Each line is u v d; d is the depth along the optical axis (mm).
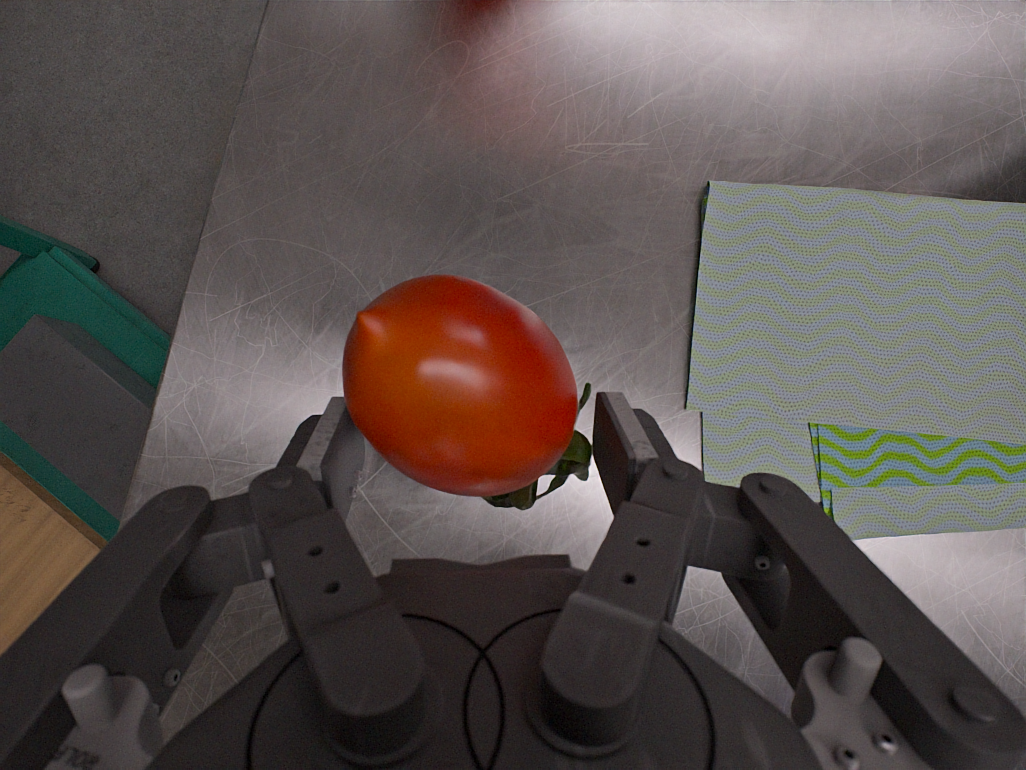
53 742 72
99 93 1178
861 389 268
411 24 280
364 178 273
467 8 282
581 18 284
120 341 995
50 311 993
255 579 116
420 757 67
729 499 119
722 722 71
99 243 1155
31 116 1168
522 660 79
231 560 112
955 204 273
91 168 1166
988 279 274
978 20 294
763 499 111
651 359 273
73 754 73
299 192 271
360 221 271
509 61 281
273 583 116
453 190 274
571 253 275
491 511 264
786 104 286
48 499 400
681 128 282
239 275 267
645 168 280
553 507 265
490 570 95
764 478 115
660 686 75
